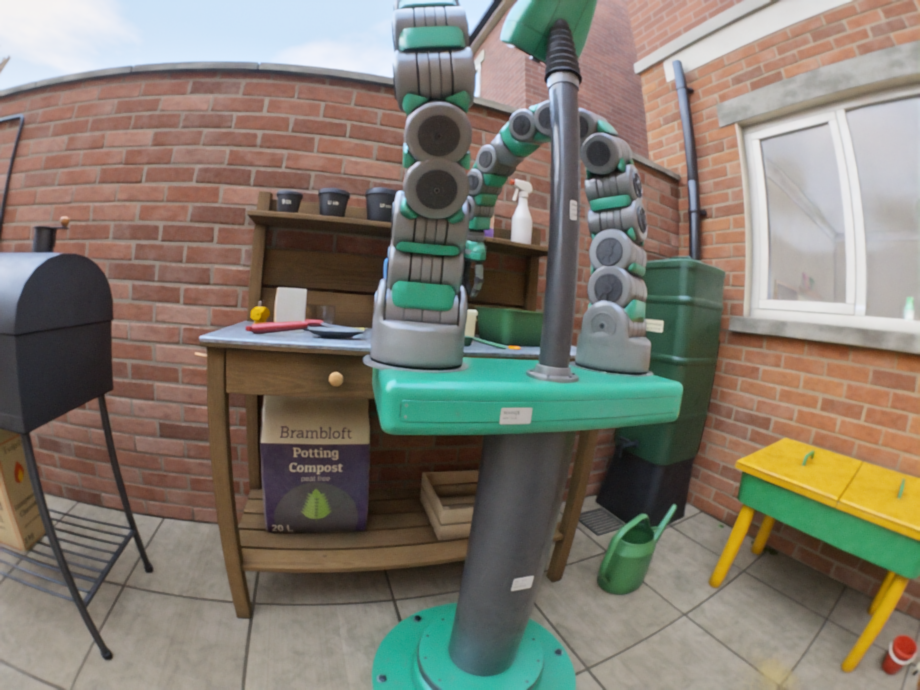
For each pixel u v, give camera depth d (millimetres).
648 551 958
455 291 582
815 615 516
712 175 1506
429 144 444
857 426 733
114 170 1023
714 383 1508
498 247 1326
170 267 1129
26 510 555
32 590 519
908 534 251
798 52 818
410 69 395
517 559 559
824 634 417
